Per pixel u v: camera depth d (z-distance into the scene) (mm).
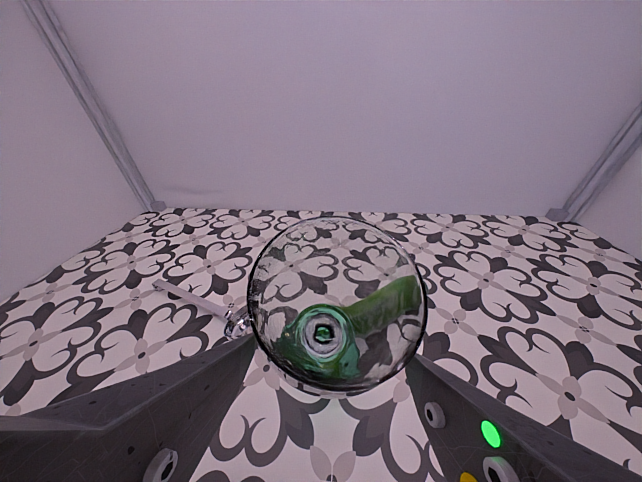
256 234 537
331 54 411
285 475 199
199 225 581
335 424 229
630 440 210
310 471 201
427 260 439
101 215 538
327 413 237
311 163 545
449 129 468
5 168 378
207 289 391
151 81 468
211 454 212
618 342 290
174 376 51
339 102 458
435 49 392
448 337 304
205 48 424
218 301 368
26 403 251
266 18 389
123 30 418
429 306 348
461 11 359
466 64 400
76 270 444
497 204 562
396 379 262
